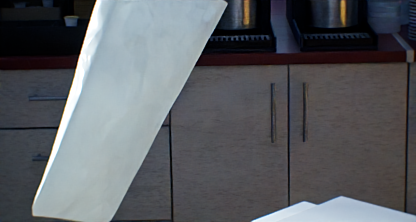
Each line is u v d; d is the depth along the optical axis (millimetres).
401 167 2932
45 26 2964
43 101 2891
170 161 2949
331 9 2936
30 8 3213
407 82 2898
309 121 2903
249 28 2957
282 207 2959
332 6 2934
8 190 2949
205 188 2947
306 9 3000
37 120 2903
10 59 2846
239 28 2949
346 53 2841
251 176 2939
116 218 2967
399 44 2922
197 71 2872
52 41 2866
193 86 2881
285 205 2958
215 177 2940
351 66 2868
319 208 1640
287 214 1627
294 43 2966
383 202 2955
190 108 2895
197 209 2961
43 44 2868
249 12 2948
